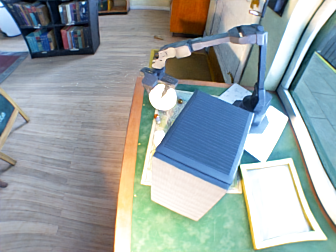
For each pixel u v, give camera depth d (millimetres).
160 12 3373
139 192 641
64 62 2137
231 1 1506
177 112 892
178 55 661
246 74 1289
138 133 804
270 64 960
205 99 520
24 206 1038
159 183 486
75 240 958
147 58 2255
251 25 601
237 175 709
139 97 938
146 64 2173
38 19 1809
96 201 1166
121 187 648
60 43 2147
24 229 956
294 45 833
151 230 555
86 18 1883
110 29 2760
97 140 1481
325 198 611
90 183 1245
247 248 517
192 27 2566
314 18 703
